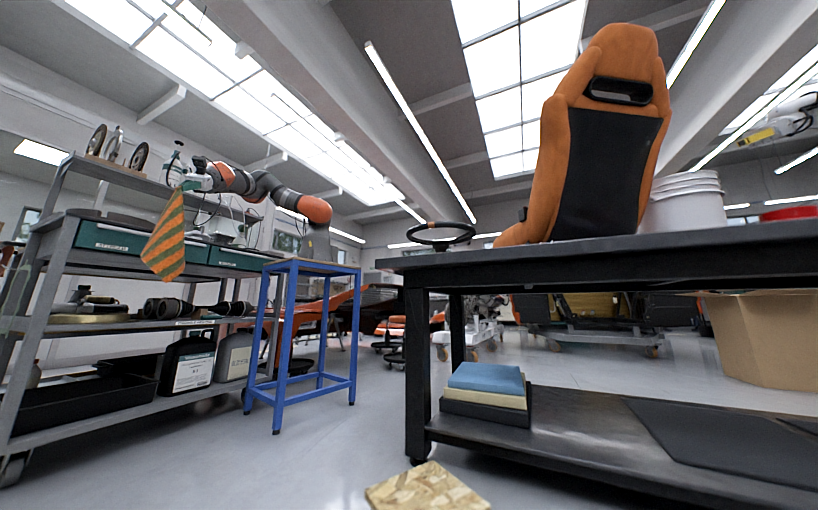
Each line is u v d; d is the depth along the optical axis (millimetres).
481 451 820
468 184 7813
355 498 741
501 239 1366
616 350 3326
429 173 6319
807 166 6109
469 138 5691
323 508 704
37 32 3506
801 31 2213
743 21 2663
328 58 2912
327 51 2908
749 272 646
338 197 8744
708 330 4803
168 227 864
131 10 3363
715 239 632
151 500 732
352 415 1311
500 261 880
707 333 4807
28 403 998
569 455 719
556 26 3549
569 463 721
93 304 1166
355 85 3388
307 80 2695
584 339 2843
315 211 1534
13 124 2232
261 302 1444
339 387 1393
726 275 663
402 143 4683
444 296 9213
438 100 4463
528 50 3880
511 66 4138
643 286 1231
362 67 3781
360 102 3463
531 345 3761
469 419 951
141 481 812
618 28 934
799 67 4150
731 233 622
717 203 1026
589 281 790
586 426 895
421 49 3732
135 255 1098
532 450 748
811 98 872
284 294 7580
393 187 8304
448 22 3378
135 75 4155
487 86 4512
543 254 793
